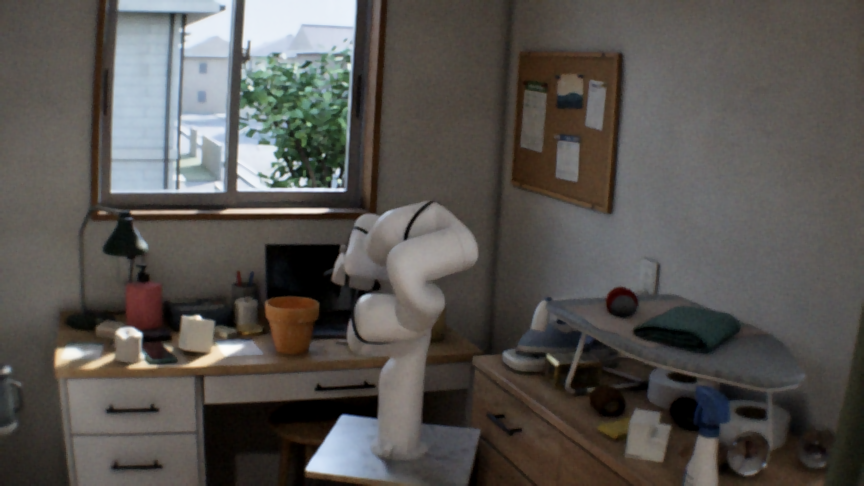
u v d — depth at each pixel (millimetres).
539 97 2764
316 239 2858
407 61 2866
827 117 1653
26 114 2461
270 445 2917
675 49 2129
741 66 1899
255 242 2789
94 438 2151
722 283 1977
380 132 2875
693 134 2074
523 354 2128
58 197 2540
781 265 1791
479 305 3105
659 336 1632
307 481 1834
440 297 1724
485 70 2967
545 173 2737
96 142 2548
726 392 1953
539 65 2761
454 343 2566
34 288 2553
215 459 2855
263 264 2809
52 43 2454
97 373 2123
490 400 2107
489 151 3021
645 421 1607
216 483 2869
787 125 1767
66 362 2135
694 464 1423
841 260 1623
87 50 2499
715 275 2002
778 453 1619
